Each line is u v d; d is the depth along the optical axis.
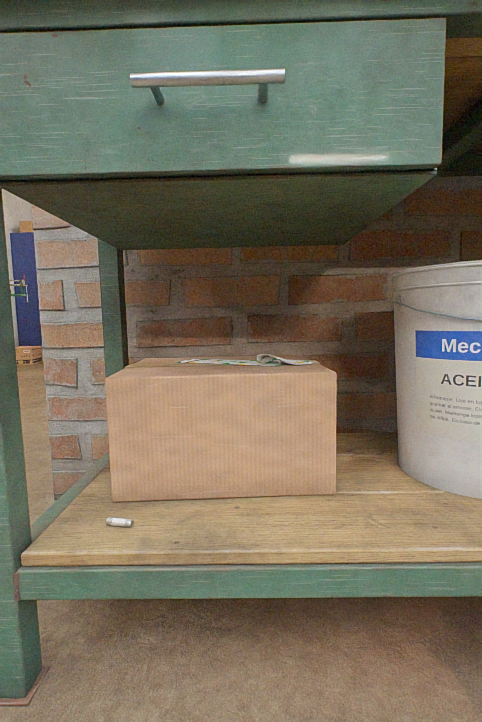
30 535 0.538
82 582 0.503
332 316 1.032
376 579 0.496
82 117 0.438
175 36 0.427
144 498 0.639
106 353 0.946
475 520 0.562
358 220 0.669
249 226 0.696
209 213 0.604
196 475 0.637
